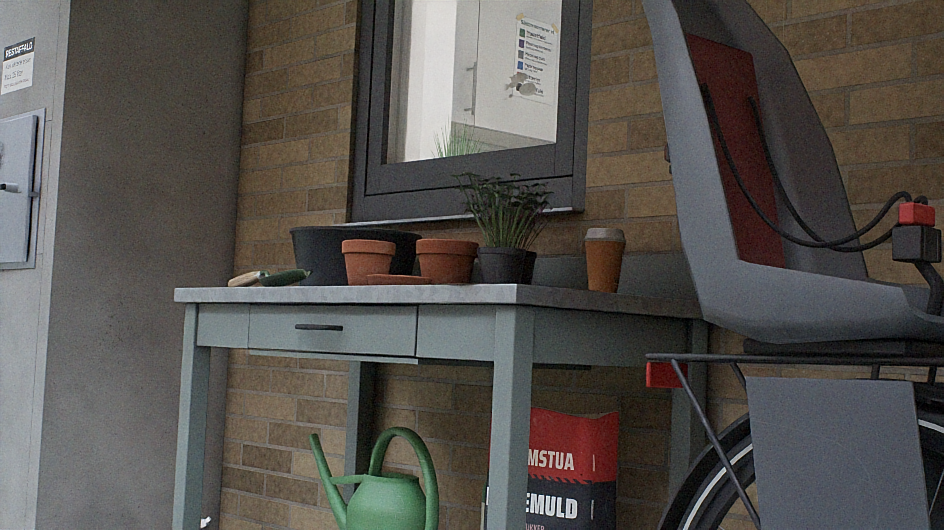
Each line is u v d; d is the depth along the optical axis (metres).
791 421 1.656
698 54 1.873
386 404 3.007
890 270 2.080
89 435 3.254
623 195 2.516
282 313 2.473
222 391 3.514
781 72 1.975
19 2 3.484
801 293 1.592
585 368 2.451
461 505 2.789
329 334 2.355
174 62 3.437
